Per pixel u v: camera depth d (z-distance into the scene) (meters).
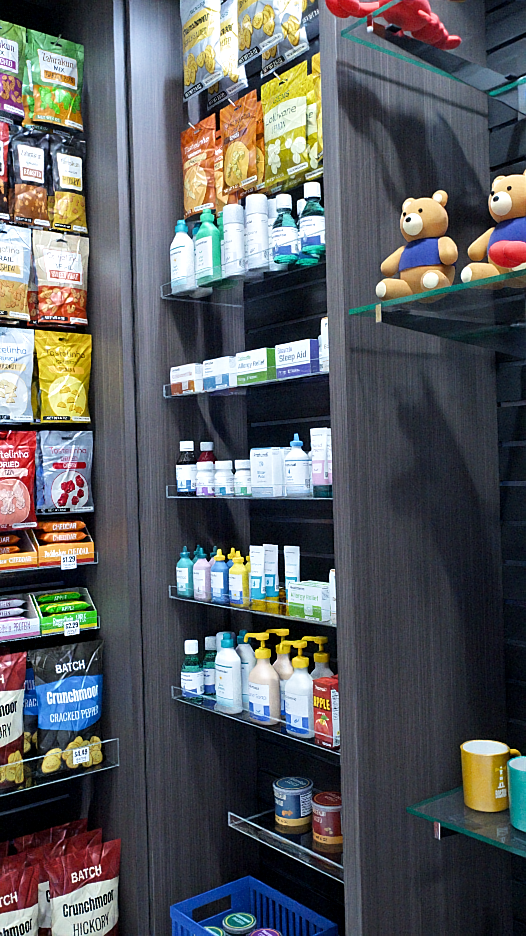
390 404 1.516
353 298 1.466
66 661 1.975
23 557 1.960
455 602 1.610
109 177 1.999
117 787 2.017
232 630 2.111
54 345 2.011
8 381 1.922
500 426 1.695
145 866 1.970
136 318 1.974
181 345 2.040
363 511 1.468
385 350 1.511
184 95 2.018
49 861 1.899
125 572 1.971
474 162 1.677
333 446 1.475
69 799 2.201
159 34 2.023
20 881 1.850
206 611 2.066
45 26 2.212
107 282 2.014
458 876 1.597
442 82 1.623
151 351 1.989
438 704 1.574
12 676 1.890
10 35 1.963
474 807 1.459
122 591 1.983
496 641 1.683
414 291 1.385
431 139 1.600
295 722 1.668
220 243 1.885
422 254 1.363
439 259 1.359
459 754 1.607
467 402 1.646
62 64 2.031
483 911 1.639
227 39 1.968
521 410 1.657
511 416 1.675
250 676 1.778
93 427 2.079
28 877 1.862
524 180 1.269
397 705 1.508
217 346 2.104
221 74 1.908
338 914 1.925
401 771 1.510
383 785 1.482
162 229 2.015
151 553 1.976
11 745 1.863
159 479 1.994
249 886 2.044
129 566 1.963
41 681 1.934
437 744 1.570
